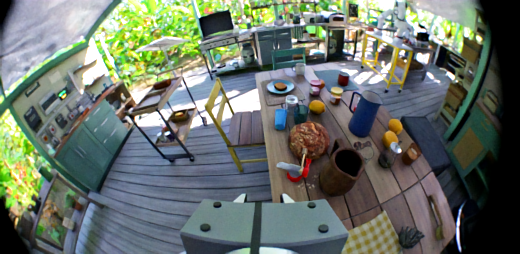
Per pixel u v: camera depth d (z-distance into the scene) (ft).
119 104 7.169
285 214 0.251
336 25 7.895
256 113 4.272
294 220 0.228
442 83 4.616
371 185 1.260
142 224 3.170
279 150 2.044
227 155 5.064
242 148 5.192
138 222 3.213
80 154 3.560
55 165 2.588
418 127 2.370
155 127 7.317
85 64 4.645
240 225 0.225
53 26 1.591
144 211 3.563
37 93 1.956
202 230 0.202
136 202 3.835
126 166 5.301
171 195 4.050
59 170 2.743
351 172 1.288
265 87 3.474
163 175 4.743
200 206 0.283
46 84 2.468
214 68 11.147
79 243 1.759
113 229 2.830
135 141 6.671
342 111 2.349
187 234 0.190
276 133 2.310
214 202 0.297
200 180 4.412
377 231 0.814
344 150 1.228
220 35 9.721
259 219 0.238
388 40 4.889
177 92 10.304
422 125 2.340
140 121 8.225
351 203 1.195
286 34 8.433
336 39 9.319
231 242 0.181
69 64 3.810
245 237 0.192
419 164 1.082
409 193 0.911
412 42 4.201
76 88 4.391
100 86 6.170
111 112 5.940
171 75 15.726
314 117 2.400
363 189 1.260
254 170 4.399
